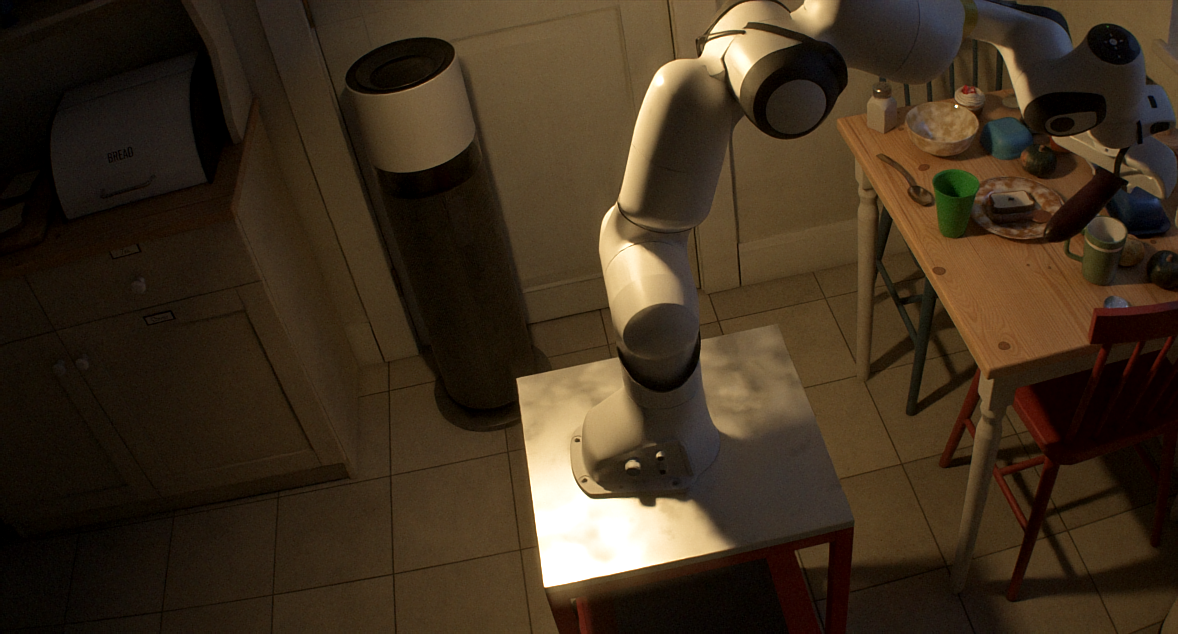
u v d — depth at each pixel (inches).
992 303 66.20
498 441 102.91
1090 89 46.64
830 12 43.22
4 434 89.96
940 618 81.47
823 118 43.62
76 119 79.06
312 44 87.94
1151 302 63.99
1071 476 89.37
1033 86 47.93
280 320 86.44
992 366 62.25
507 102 96.19
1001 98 83.54
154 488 97.48
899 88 101.37
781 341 66.97
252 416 93.38
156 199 80.07
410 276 94.68
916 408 98.30
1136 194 68.55
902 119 82.92
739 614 70.91
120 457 93.83
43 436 90.94
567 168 102.05
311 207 100.00
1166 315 58.12
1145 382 64.70
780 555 78.60
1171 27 74.91
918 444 95.10
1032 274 67.63
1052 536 85.15
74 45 83.96
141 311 83.16
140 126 78.36
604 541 57.57
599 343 111.08
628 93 97.83
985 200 73.38
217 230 79.36
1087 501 87.06
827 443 96.89
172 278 81.56
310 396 92.44
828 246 112.68
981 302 66.42
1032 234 69.65
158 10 83.71
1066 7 92.11
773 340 67.14
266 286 84.23
